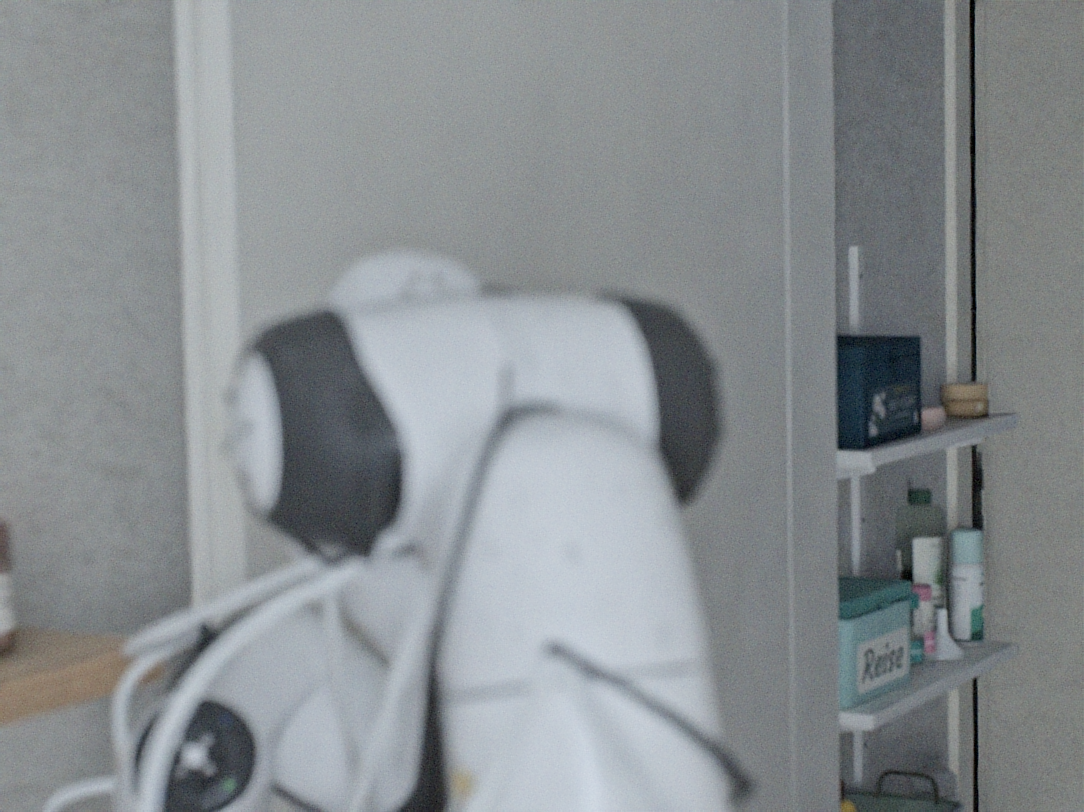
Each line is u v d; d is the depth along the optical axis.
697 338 1.115
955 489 3.605
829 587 2.826
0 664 1.666
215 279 1.835
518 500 0.989
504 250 2.153
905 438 2.988
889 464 3.421
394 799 1.383
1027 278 4.304
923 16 3.486
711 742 0.988
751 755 2.613
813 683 2.794
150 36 2.031
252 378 1.067
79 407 1.967
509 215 2.159
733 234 2.543
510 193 2.159
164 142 2.050
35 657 1.689
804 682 2.772
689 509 2.473
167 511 2.066
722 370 2.529
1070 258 4.264
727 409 2.542
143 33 2.023
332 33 1.923
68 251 1.951
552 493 0.987
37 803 1.937
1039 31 4.258
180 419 2.077
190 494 1.846
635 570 0.985
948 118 3.564
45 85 1.923
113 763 2.014
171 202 2.060
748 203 2.572
